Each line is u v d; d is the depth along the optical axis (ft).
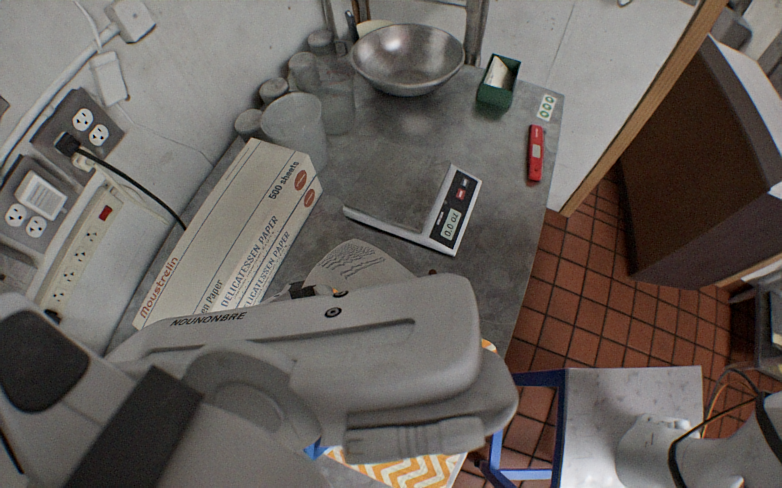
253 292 1.720
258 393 0.362
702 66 2.623
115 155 1.537
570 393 1.784
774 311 3.015
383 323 0.423
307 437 0.396
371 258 1.096
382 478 1.405
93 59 1.097
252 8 1.989
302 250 1.949
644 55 2.208
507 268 1.787
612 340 4.080
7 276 0.979
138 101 1.538
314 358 0.374
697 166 2.910
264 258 1.711
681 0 1.574
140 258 1.979
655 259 3.720
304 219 1.990
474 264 1.816
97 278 1.666
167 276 1.512
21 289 1.064
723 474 0.790
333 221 2.007
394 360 0.339
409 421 0.308
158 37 1.456
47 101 0.998
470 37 2.331
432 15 3.004
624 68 2.448
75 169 1.219
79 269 1.434
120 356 0.437
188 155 2.090
